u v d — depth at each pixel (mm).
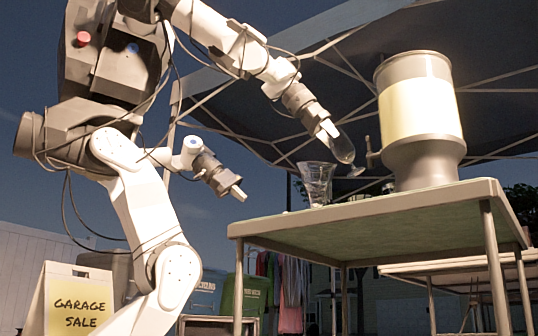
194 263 983
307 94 1230
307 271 4941
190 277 963
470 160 3965
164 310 915
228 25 991
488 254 743
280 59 1209
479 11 2454
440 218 1016
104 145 961
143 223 990
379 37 2921
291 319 4637
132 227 992
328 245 1349
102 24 1000
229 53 1030
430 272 1969
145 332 902
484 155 3867
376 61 3557
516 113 3531
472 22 2576
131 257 3174
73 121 959
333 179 4876
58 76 1104
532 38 2513
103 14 1005
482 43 2738
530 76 2930
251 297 4304
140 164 995
